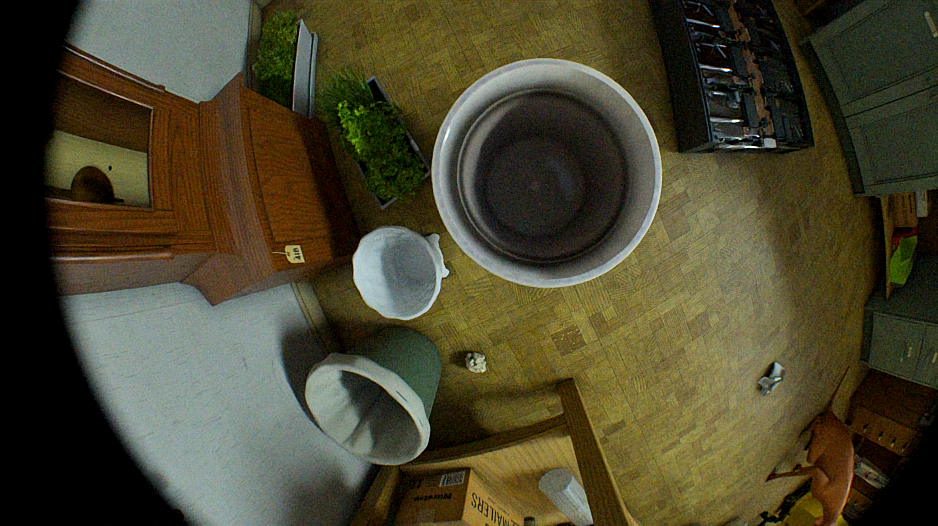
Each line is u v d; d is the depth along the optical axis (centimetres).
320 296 73.6
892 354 45.2
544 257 50.6
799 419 69.6
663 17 78.2
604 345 74.5
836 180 81.8
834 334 74.6
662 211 78.6
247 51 72.5
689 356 74.2
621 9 84.9
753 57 70.1
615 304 75.8
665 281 76.6
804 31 89.2
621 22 84.3
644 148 45.5
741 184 80.0
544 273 43.4
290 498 21.2
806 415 69.7
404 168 58.6
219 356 30.8
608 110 49.4
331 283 74.2
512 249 51.5
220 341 33.1
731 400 72.2
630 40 83.7
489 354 73.6
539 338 74.4
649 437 70.8
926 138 32.4
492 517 40.0
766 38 71.5
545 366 73.5
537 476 51.9
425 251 72.3
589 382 73.2
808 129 67.2
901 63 36.0
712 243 78.0
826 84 80.9
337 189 72.9
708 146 70.3
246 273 35.0
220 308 37.5
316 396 43.7
